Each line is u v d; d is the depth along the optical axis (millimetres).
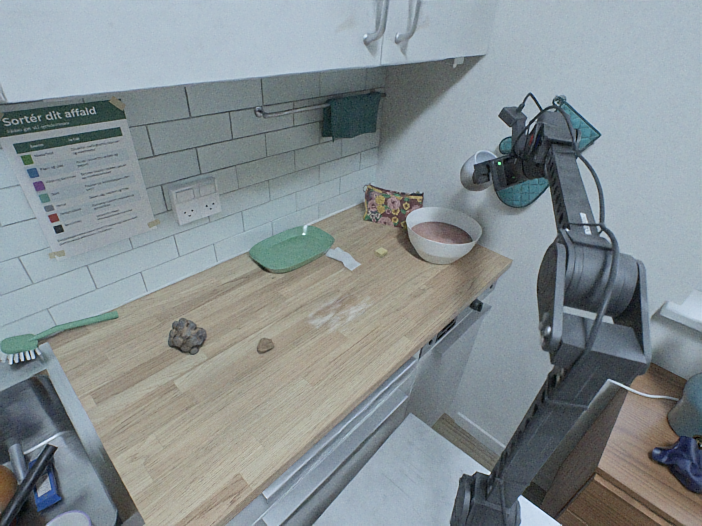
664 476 775
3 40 364
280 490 669
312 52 625
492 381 1489
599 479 784
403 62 801
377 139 1387
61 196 746
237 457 656
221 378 785
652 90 826
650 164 879
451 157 1227
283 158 1110
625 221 960
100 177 782
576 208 483
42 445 828
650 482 763
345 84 1157
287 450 672
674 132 828
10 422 766
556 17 892
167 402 733
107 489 600
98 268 862
